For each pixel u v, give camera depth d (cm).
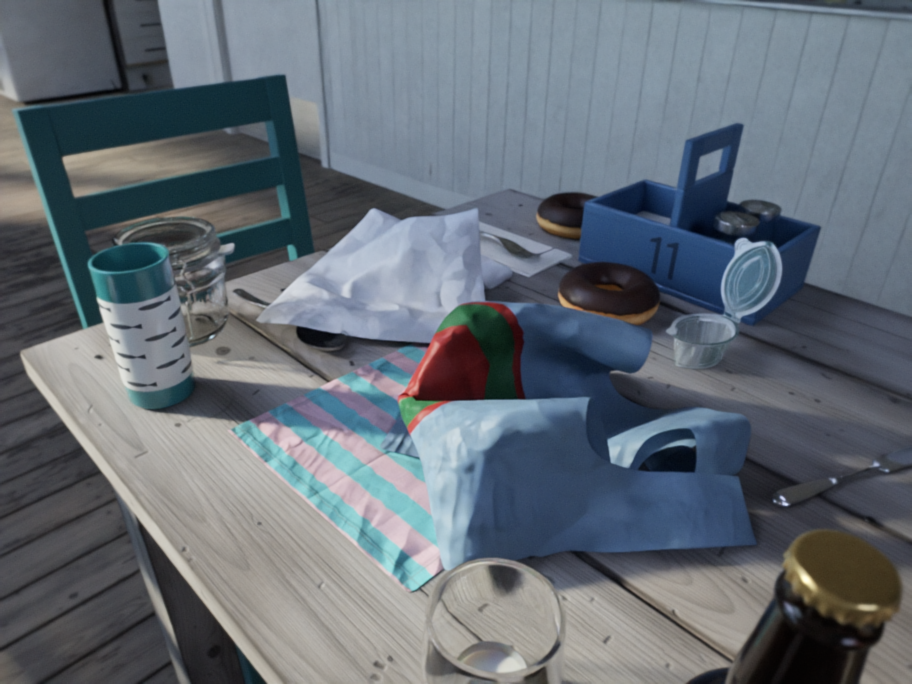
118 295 49.5
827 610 16.9
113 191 102.2
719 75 206.1
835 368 61.8
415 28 288.3
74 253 100.7
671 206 83.3
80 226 100.2
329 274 77.5
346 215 307.2
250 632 37.8
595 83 237.3
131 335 51.3
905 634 37.9
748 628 38.3
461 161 297.6
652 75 221.4
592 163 250.2
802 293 74.8
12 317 223.2
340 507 46.1
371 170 344.1
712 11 200.7
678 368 61.7
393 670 35.9
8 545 139.8
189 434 52.8
